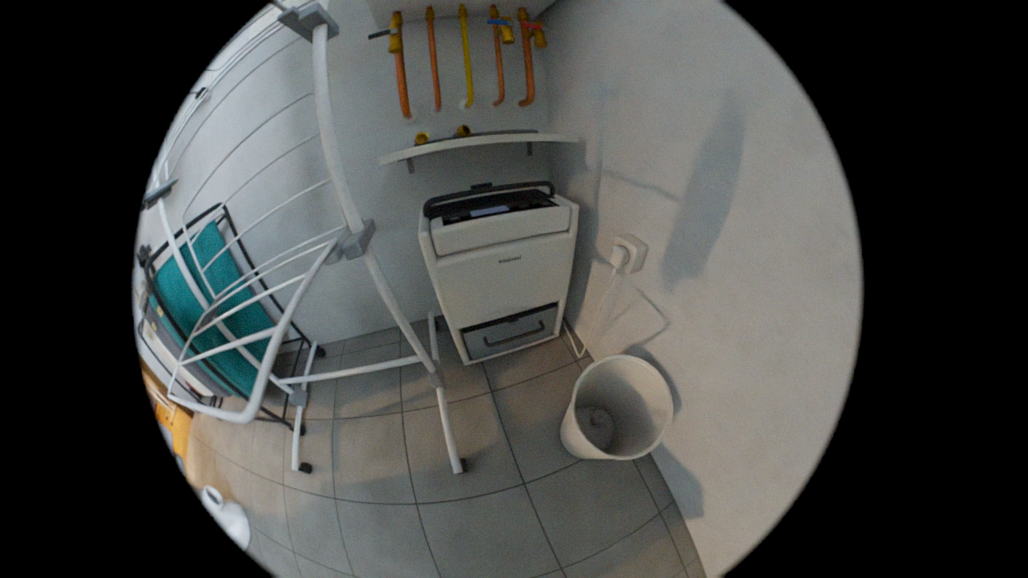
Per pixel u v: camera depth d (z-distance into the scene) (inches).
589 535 8.98
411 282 28.72
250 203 12.28
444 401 19.89
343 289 25.48
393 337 30.98
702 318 9.59
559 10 7.01
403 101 12.53
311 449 15.15
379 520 10.31
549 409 21.26
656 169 10.27
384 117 14.89
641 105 8.55
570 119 16.30
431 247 14.66
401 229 23.62
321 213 18.38
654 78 6.17
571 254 19.03
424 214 16.19
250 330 14.29
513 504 13.21
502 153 21.47
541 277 19.70
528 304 21.53
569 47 10.21
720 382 7.80
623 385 16.40
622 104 9.96
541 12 8.68
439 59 12.24
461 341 22.19
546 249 17.80
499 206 16.25
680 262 10.84
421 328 32.19
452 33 10.17
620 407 17.42
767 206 3.57
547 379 24.28
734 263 6.65
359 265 24.37
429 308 32.66
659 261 12.76
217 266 9.04
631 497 11.17
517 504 13.18
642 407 14.21
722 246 7.28
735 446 4.89
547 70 14.93
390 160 12.55
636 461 14.28
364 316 29.53
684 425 10.62
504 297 19.87
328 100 5.12
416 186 21.06
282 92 6.73
